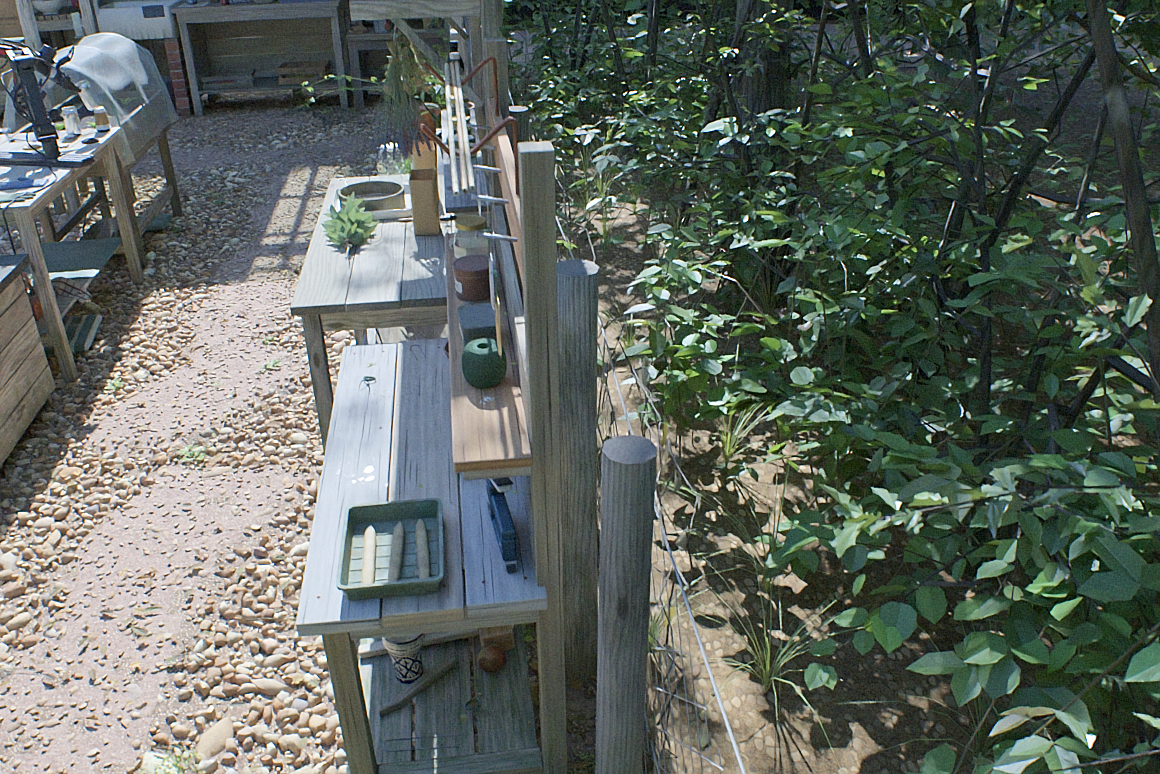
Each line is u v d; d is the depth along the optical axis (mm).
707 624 2488
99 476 3131
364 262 2621
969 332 3271
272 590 2619
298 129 7267
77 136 4141
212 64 8041
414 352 2312
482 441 1437
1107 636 1486
